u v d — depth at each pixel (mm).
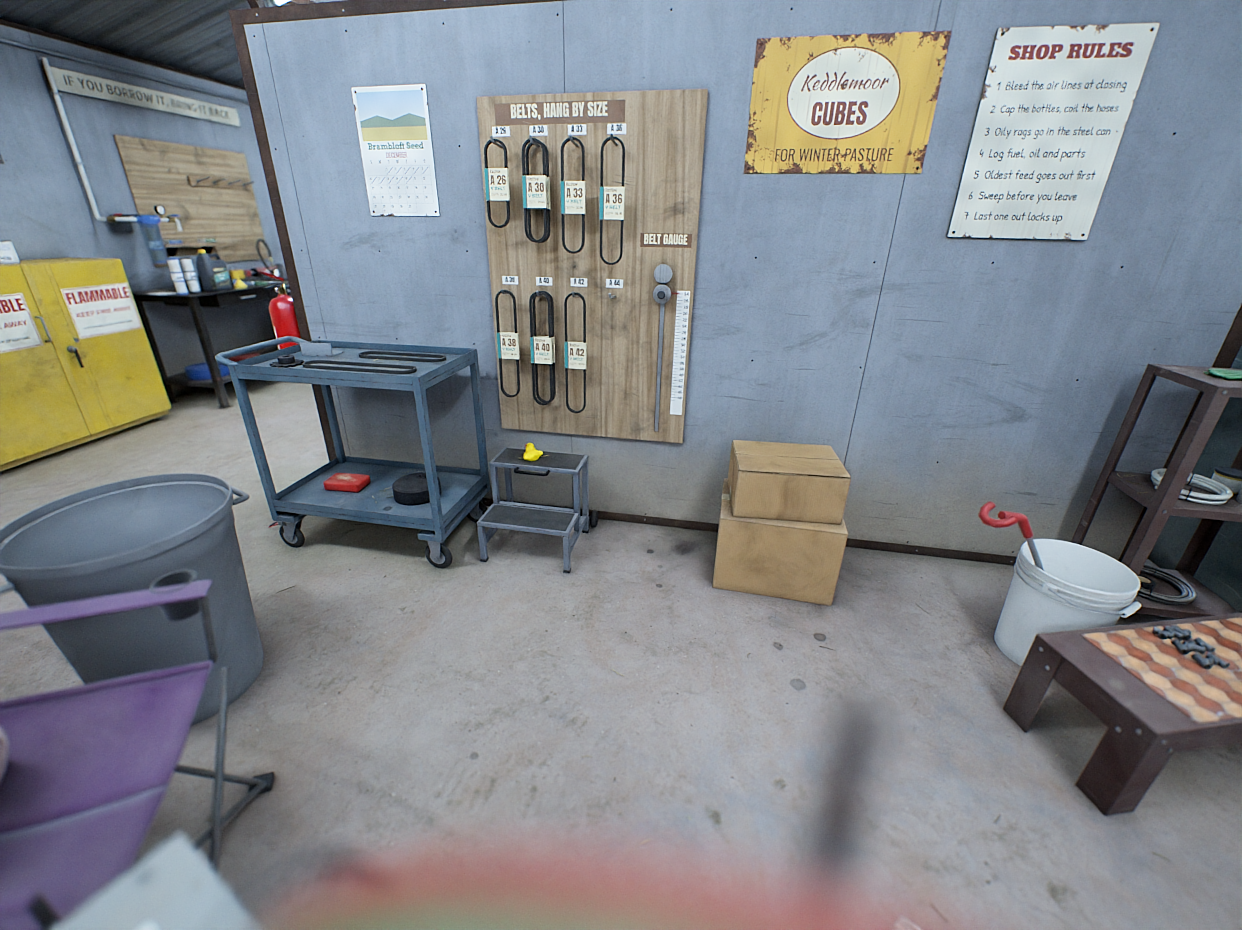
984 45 1634
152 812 907
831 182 1864
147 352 3674
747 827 1281
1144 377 1823
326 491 2351
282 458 3258
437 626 1913
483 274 2249
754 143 1861
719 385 2239
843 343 2072
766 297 2061
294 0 3588
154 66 3944
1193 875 1183
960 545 2310
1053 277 1844
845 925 97
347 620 1936
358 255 2326
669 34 1784
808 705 1613
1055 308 1880
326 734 1501
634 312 2168
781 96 1790
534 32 1859
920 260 1905
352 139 2131
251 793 1245
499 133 1997
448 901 127
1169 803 1336
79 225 3582
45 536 1437
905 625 1943
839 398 2161
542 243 2130
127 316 3524
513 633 1886
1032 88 1644
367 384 1891
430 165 2107
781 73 1765
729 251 2021
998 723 1557
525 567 2250
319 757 1436
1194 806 1329
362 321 2452
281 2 3371
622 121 1900
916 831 1274
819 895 157
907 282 1942
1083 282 1831
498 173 1983
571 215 2065
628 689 1663
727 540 2029
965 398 2063
